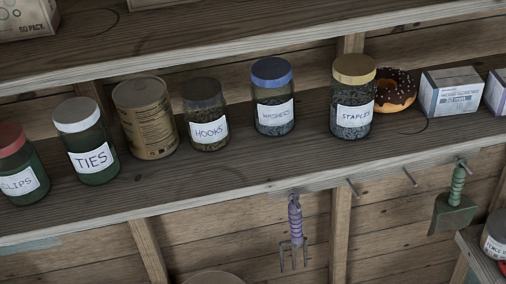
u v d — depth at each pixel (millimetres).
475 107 817
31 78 552
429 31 936
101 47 583
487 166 1248
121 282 1259
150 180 768
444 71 814
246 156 790
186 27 602
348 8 605
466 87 786
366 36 915
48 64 565
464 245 1302
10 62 576
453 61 997
